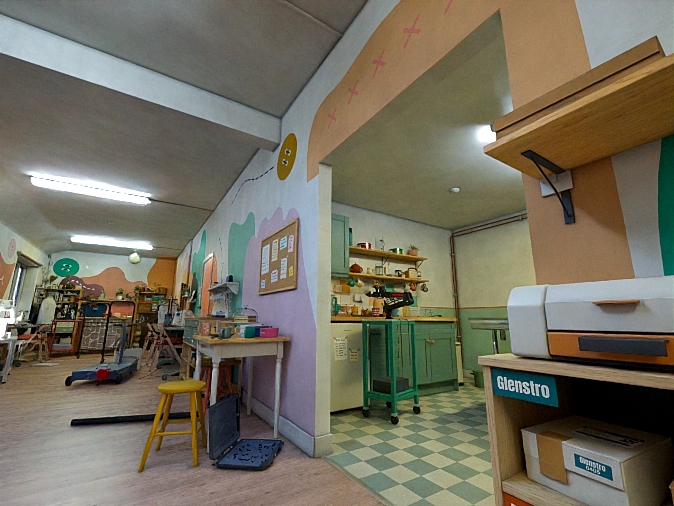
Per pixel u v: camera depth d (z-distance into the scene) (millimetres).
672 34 791
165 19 2211
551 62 1034
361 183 3490
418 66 1583
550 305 622
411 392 2899
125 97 2567
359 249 3869
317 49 2453
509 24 1179
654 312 496
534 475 633
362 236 4185
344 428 2526
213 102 2918
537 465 630
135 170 4462
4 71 2680
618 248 833
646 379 467
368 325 3236
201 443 2214
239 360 2985
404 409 3065
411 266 4606
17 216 6021
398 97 1715
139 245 8909
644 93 629
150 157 4101
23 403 3244
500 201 4009
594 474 543
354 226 4139
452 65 1498
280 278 2781
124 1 2086
